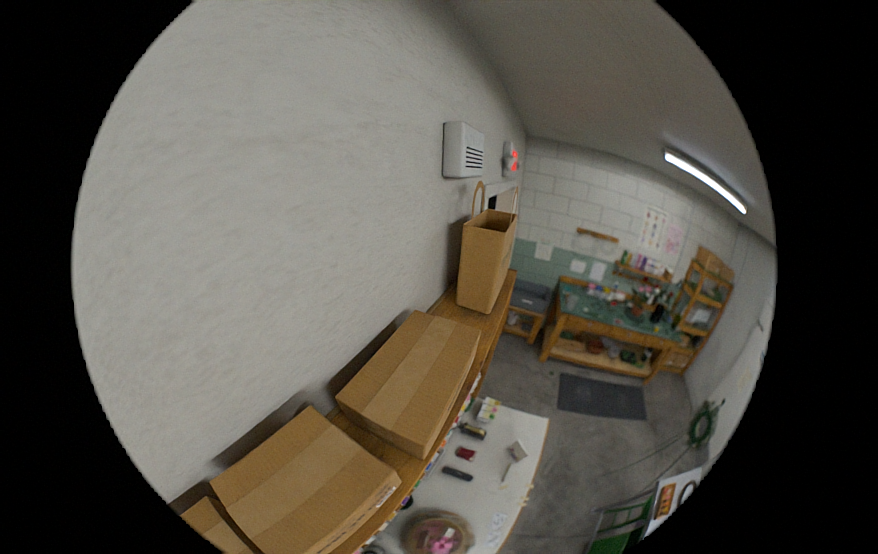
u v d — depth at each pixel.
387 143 0.288
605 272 2.245
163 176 0.066
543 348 2.457
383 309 0.392
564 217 2.319
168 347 0.084
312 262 0.233
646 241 1.777
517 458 0.797
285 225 0.191
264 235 0.172
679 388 1.253
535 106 1.019
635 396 1.561
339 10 0.115
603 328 1.858
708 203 0.939
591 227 2.171
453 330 0.385
